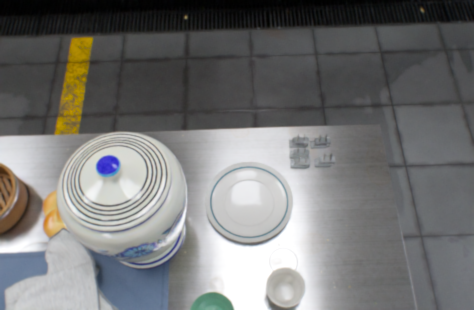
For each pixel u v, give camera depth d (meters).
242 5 2.479
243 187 0.980
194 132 1.049
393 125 1.983
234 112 2.025
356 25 2.249
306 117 2.008
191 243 0.929
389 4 2.315
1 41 2.233
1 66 2.162
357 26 2.246
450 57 2.149
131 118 2.018
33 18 2.300
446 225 1.773
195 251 0.921
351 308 0.866
